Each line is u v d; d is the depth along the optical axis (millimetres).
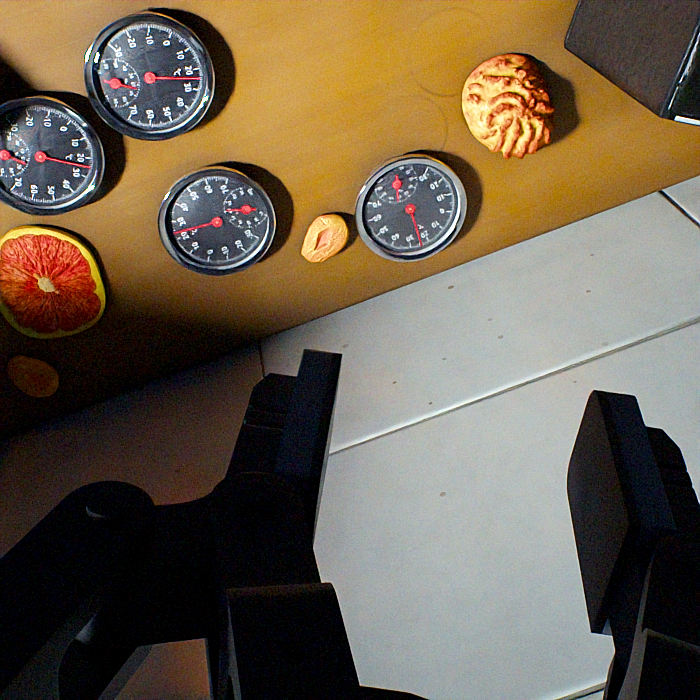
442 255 669
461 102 612
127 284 642
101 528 119
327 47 581
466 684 408
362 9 572
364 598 465
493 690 402
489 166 639
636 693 102
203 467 591
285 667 98
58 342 657
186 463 600
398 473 529
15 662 101
